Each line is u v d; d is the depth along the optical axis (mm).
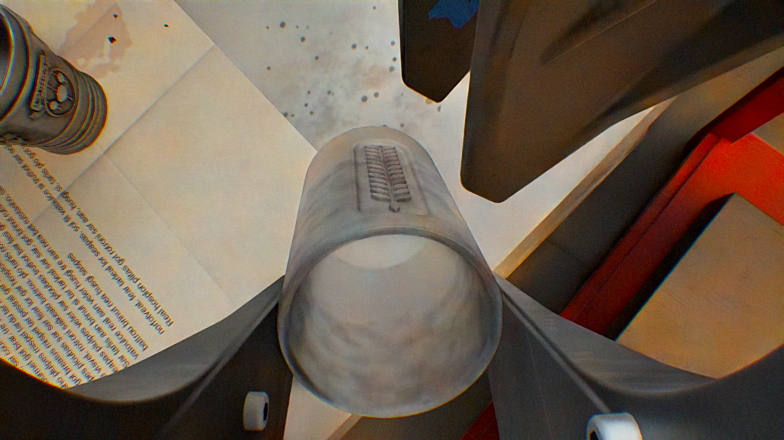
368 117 240
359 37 244
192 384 81
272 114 245
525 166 127
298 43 248
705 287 827
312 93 244
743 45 105
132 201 249
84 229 250
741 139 939
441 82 154
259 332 112
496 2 94
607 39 108
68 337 246
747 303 818
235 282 239
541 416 101
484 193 132
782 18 102
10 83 195
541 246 1107
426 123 237
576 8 101
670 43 113
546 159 127
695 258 833
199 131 248
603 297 940
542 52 106
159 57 254
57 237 251
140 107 253
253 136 245
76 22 261
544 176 229
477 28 103
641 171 1099
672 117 1103
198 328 239
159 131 251
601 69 113
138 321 243
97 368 243
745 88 1092
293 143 242
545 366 97
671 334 826
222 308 239
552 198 228
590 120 122
